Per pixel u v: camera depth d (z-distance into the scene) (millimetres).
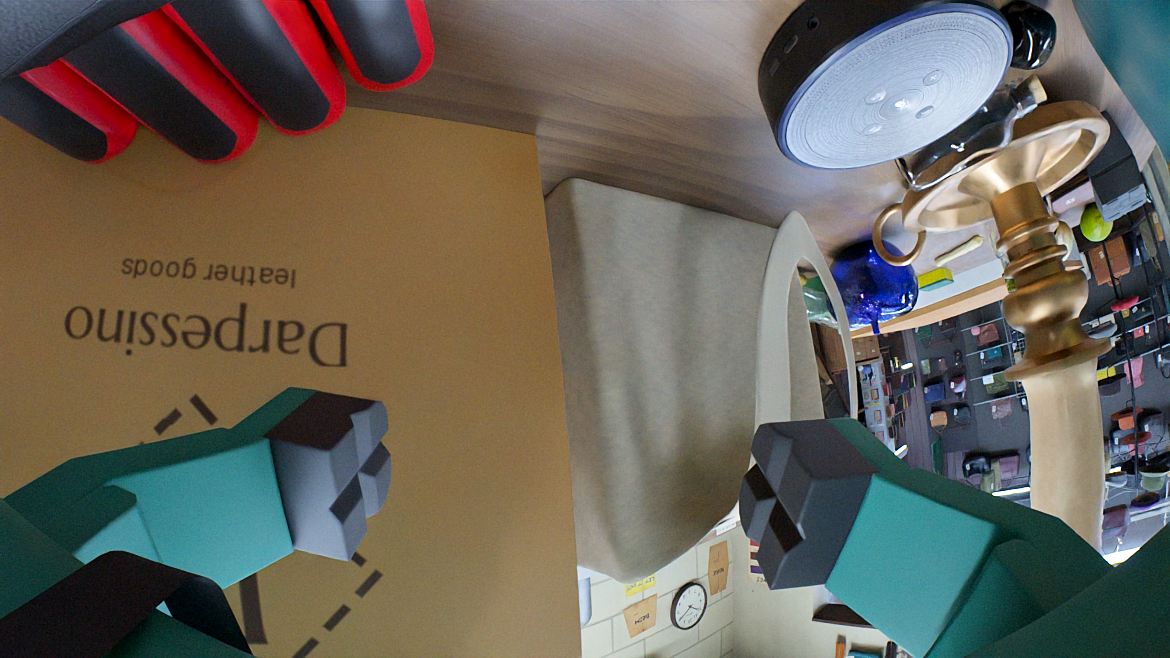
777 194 287
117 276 127
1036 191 174
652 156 238
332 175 170
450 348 166
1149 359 1268
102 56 81
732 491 225
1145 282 1388
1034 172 175
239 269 146
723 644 2138
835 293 256
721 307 299
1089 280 2008
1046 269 163
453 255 178
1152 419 1087
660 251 278
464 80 175
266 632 108
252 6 91
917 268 541
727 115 202
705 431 267
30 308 109
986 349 2907
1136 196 133
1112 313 1649
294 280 152
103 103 102
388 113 189
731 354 296
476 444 157
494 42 156
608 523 198
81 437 106
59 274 117
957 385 3229
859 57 121
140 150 142
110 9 66
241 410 131
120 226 132
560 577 150
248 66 108
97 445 107
